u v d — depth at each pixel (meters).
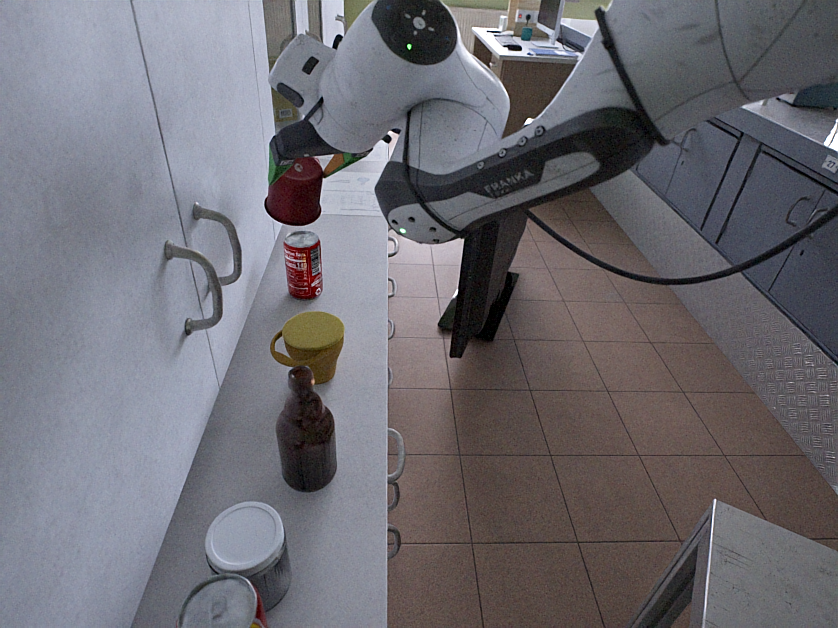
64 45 0.345
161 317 0.512
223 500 0.617
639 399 1.895
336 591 0.539
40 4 0.320
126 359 0.442
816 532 1.483
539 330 2.206
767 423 1.832
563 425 1.767
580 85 0.337
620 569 1.360
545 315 2.300
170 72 0.518
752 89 0.301
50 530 0.343
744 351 2.027
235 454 0.673
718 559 0.627
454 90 0.449
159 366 0.510
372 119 0.485
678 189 2.508
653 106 0.322
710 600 0.585
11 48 0.296
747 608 0.580
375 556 0.572
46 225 0.332
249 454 0.674
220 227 0.693
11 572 0.306
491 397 1.857
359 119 0.494
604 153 0.345
